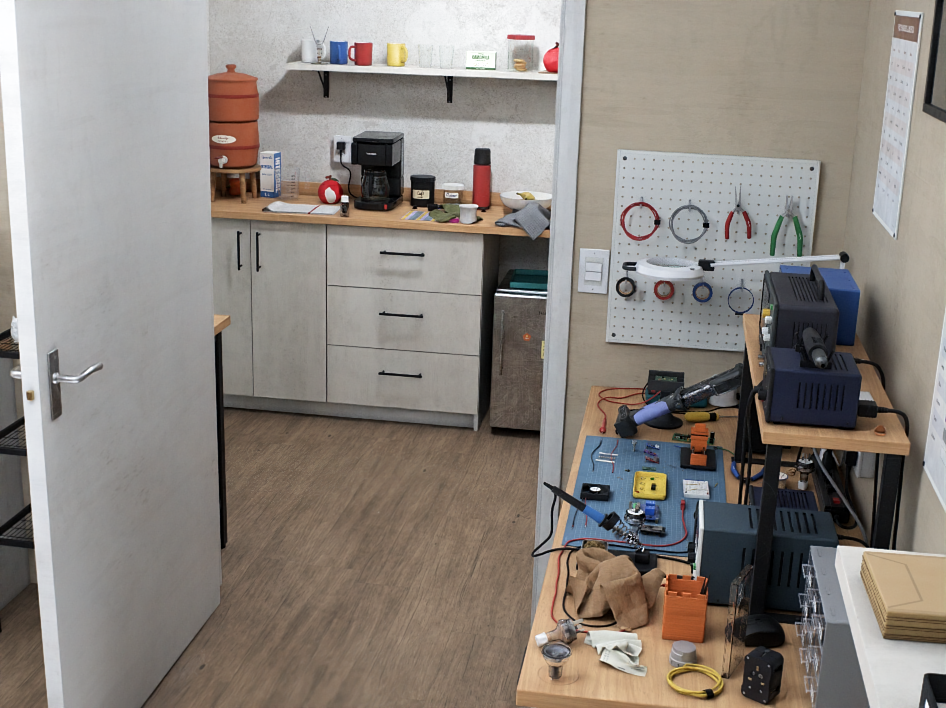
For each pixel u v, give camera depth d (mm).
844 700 1885
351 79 5579
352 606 3877
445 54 5481
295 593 3947
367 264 5281
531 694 1955
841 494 2545
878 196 2722
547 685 1970
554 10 5354
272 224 5300
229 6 5577
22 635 3633
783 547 2184
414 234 5212
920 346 2187
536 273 5505
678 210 3241
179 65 3219
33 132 2508
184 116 3279
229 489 4731
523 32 5401
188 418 3475
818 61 3137
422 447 5223
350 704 3348
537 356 5245
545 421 3520
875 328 2668
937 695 1048
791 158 3214
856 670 1868
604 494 2677
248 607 3848
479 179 5460
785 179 3209
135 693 3240
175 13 3165
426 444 5258
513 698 3402
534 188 5581
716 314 3336
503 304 5207
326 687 3426
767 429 2105
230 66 5389
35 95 2503
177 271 3316
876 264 2715
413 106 5567
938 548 1932
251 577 4042
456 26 5440
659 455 2953
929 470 2017
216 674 3470
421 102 5557
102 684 3033
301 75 5610
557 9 5351
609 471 2846
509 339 5244
